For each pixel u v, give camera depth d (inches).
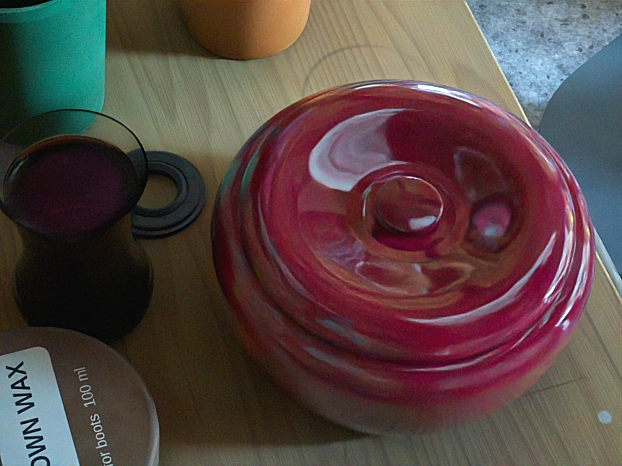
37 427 21.53
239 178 22.97
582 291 22.32
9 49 23.44
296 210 22.26
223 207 22.75
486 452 23.28
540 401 23.83
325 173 22.77
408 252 22.19
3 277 24.60
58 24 23.27
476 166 23.00
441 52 27.81
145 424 21.65
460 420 22.19
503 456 23.26
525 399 23.84
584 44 64.96
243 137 26.47
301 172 22.66
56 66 24.11
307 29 27.96
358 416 21.97
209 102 26.87
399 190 22.53
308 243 21.95
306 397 22.13
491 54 27.85
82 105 25.49
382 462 23.10
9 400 21.75
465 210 22.65
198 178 25.68
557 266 22.00
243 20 26.41
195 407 23.46
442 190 22.86
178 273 24.82
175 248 25.09
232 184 22.94
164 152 25.95
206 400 23.54
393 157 23.12
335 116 23.26
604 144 46.94
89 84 25.24
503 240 22.21
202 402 23.51
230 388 23.68
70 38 23.75
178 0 28.20
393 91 23.60
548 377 24.08
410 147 23.19
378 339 21.16
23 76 24.08
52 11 22.85
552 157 23.52
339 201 22.59
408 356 21.17
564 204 22.62
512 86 63.43
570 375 24.12
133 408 21.78
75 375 22.03
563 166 23.49
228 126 26.59
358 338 21.19
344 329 21.22
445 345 21.19
